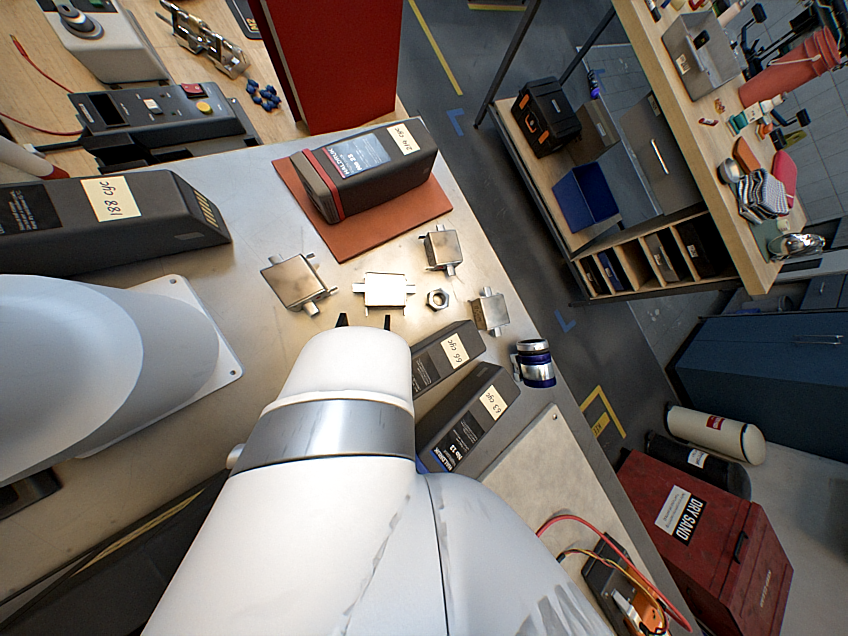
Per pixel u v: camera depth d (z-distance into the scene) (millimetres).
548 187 1407
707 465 1381
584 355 1593
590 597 301
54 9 263
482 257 327
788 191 916
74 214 148
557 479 307
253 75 377
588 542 312
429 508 69
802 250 763
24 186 141
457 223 320
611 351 1700
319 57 294
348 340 117
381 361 113
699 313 2237
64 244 151
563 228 1406
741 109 950
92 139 261
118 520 173
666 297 2065
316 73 307
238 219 227
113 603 115
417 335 277
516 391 252
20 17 288
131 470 179
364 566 53
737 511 1049
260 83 379
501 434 299
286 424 73
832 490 1224
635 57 2489
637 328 1850
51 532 161
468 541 59
